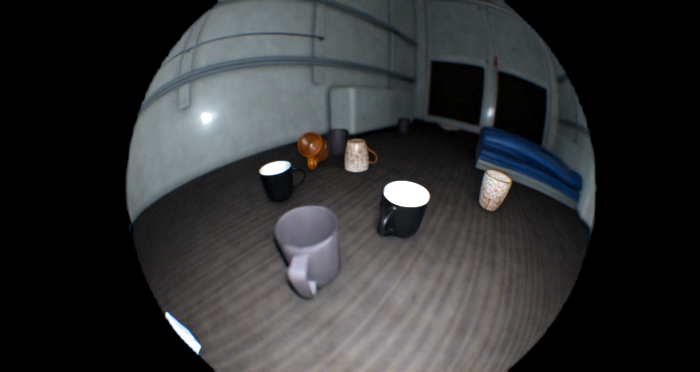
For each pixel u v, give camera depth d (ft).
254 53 1.892
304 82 2.895
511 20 1.769
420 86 5.960
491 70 4.102
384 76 4.588
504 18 2.002
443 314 0.624
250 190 1.607
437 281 0.801
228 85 1.841
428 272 0.860
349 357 0.469
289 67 2.516
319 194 1.568
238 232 1.073
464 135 4.449
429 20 4.363
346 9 2.474
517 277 0.689
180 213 1.145
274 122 2.782
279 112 2.779
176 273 0.579
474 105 5.091
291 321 0.598
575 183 1.022
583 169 0.853
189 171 1.790
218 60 1.469
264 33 1.644
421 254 0.980
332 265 0.723
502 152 2.003
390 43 4.145
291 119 3.029
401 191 1.218
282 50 2.236
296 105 2.987
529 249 0.854
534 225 1.072
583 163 0.843
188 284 0.566
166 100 0.988
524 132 4.080
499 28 2.621
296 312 0.645
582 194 0.867
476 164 2.211
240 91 2.054
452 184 1.767
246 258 0.885
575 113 1.109
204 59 1.246
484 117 5.053
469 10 2.929
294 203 1.435
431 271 0.864
